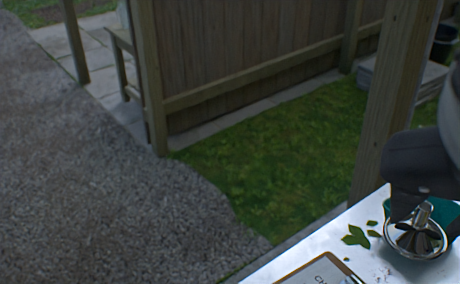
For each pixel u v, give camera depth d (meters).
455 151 0.208
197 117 2.617
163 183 2.253
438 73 2.838
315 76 3.187
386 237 0.392
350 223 0.809
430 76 2.807
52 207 2.126
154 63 2.120
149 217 2.056
